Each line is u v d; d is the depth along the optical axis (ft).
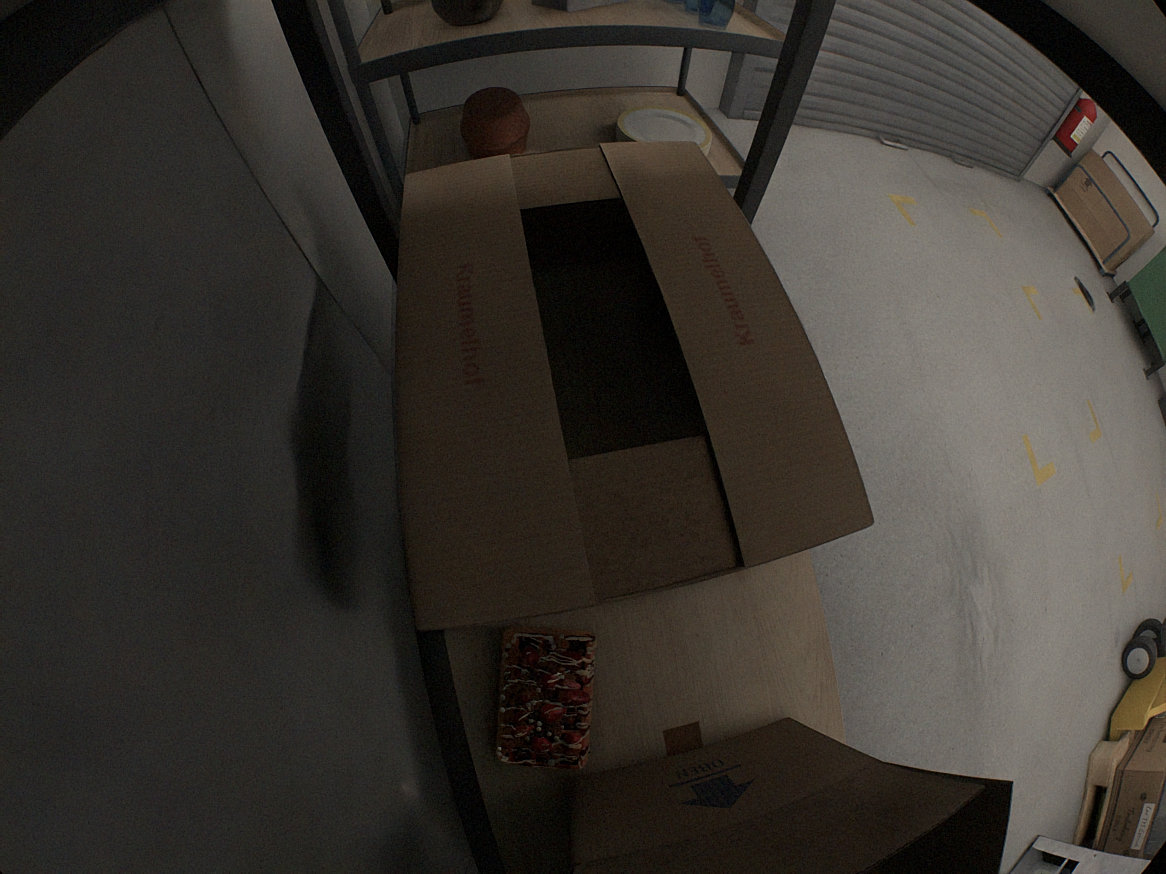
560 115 3.291
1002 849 0.322
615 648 1.658
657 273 1.370
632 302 2.256
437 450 1.154
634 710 1.559
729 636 1.664
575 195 1.536
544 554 1.059
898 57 3.057
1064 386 2.946
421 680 2.104
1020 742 1.686
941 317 3.161
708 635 1.669
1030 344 3.127
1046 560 2.279
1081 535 2.316
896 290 3.244
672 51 3.488
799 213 3.541
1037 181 4.836
